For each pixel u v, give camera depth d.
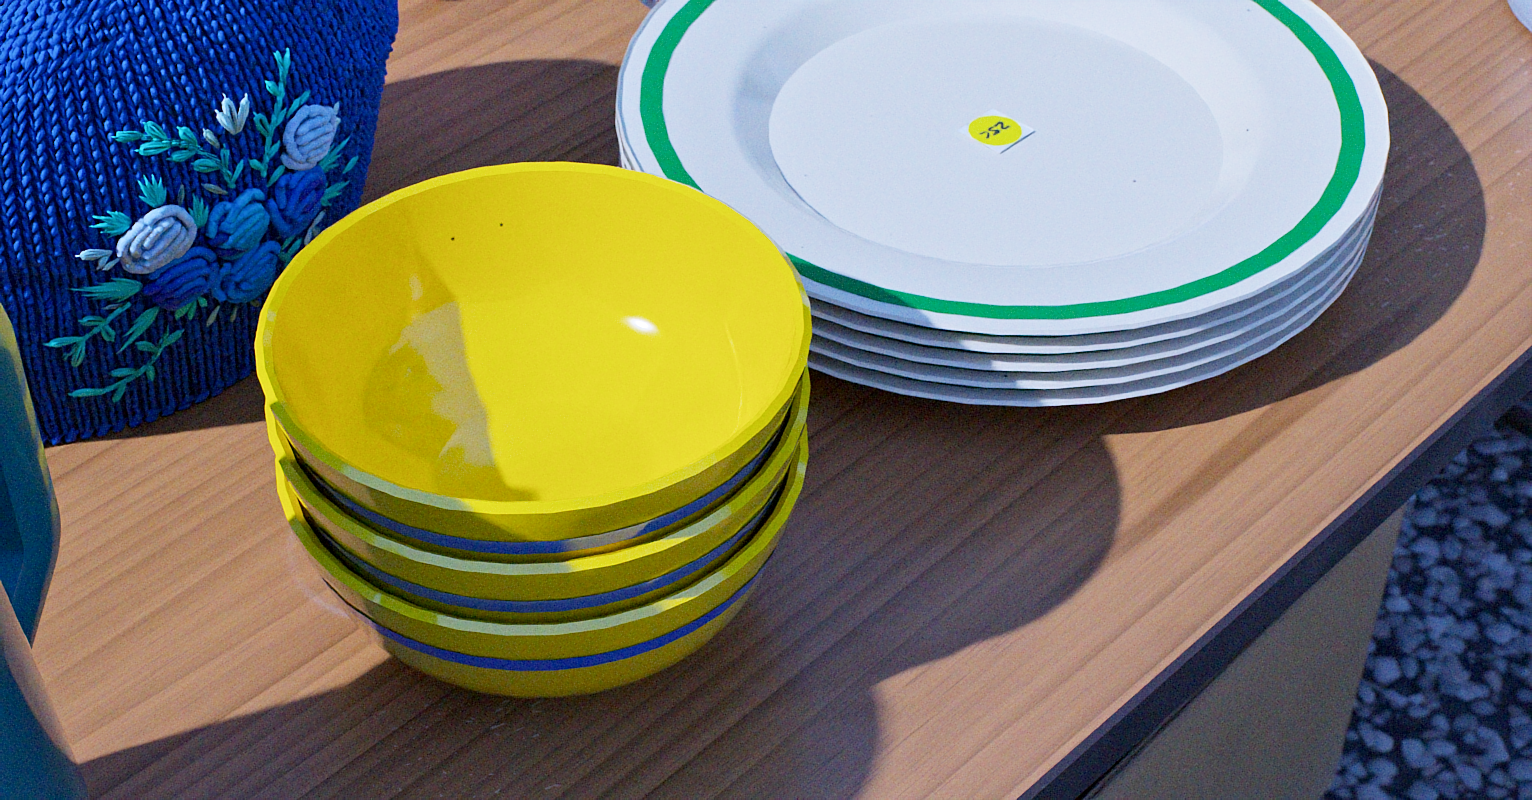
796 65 0.870
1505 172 0.877
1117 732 0.683
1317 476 0.756
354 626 0.710
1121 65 0.871
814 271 0.754
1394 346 0.803
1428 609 1.733
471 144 0.894
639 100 0.826
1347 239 0.777
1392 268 0.835
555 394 0.709
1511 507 1.812
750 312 0.681
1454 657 1.695
